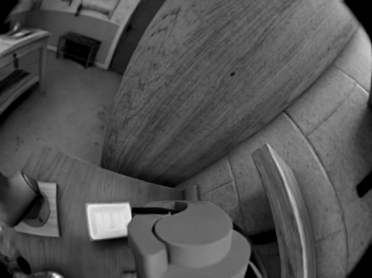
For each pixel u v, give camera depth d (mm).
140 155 385
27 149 626
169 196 436
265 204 225
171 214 77
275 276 106
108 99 1708
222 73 201
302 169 181
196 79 212
